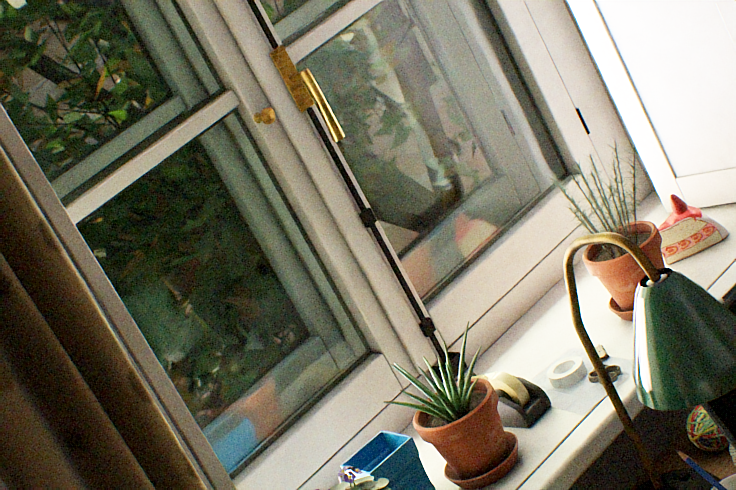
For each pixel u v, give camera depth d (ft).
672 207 8.089
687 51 8.062
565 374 7.520
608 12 8.208
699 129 8.296
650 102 8.380
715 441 7.183
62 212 5.450
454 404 7.046
